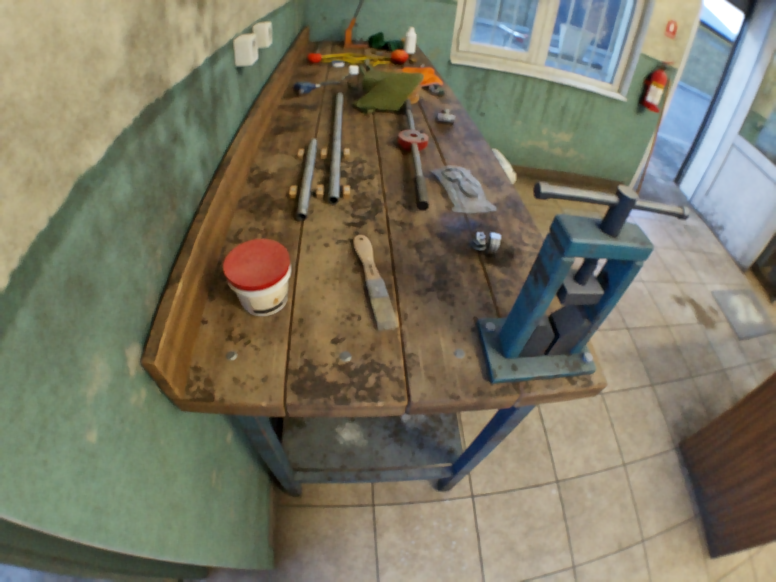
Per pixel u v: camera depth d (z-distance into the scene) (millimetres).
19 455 169
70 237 249
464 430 1301
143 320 390
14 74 146
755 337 1660
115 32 252
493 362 483
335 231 655
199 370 462
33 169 191
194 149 521
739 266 2132
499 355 491
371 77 1036
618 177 2513
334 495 1124
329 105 1047
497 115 2171
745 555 829
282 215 678
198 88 499
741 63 1728
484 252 644
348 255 618
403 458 1013
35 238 204
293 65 1271
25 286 195
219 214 587
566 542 1013
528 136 2283
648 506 1067
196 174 541
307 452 1006
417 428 1076
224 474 644
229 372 465
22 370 187
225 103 642
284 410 459
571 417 1338
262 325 517
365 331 522
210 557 498
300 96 1098
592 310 440
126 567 508
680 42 1594
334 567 965
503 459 1228
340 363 487
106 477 276
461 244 654
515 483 1167
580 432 1294
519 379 474
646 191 2678
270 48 970
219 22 528
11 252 178
